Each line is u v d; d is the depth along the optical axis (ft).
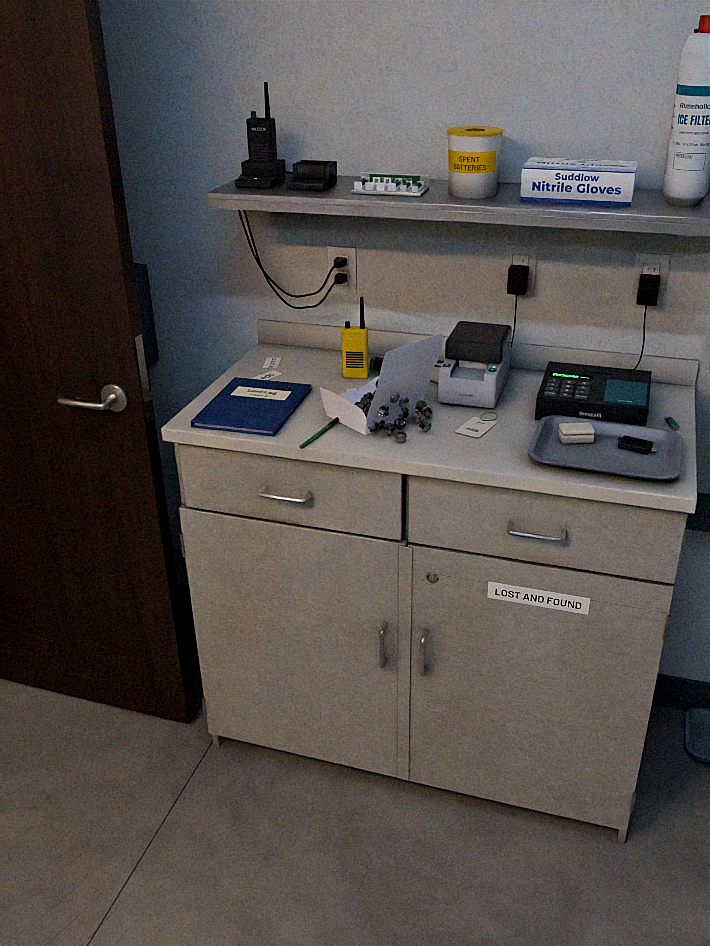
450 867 6.611
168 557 7.106
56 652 8.014
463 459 5.653
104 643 7.748
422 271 6.854
